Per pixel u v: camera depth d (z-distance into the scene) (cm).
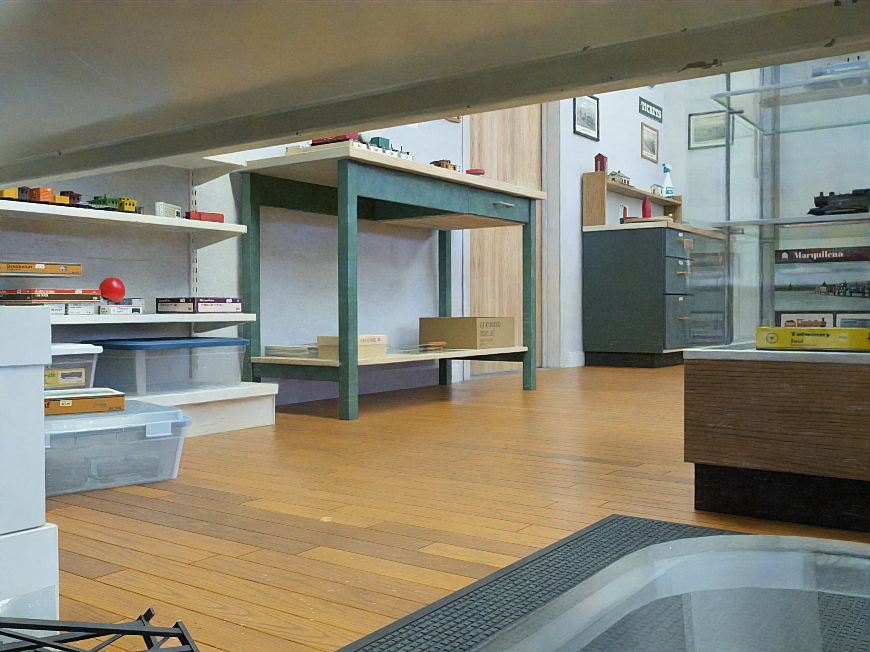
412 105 30.3
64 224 243.9
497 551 122.6
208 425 239.5
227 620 95.7
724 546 123.3
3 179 46.4
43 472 43.7
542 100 28.1
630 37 25.4
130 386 252.2
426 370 388.8
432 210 332.4
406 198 293.2
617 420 266.1
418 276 385.3
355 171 269.4
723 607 97.6
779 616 94.8
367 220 355.4
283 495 160.2
